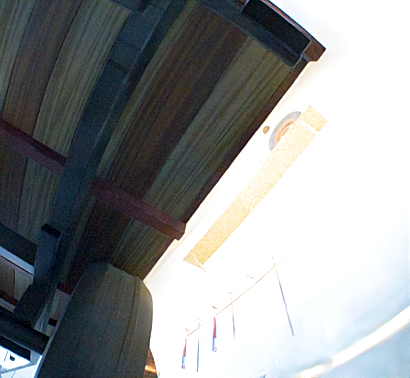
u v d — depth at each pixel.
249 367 1.546
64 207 0.597
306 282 1.575
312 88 3.023
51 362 0.385
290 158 2.534
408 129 1.323
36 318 0.670
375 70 1.902
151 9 0.373
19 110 0.621
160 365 2.758
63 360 0.393
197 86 0.610
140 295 0.665
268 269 2.011
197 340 2.378
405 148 1.298
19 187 0.763
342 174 1.785
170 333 3.051
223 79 0.600
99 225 0.844
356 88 2.089
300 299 1.535
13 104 0.609
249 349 1.667
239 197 2.756
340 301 1.245
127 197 0.752
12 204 0.803
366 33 1.812
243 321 1.933
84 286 0.576
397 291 0.959
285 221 2.190
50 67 0.564
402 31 1.359
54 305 1.153
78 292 0.550
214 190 4.676
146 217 0.762
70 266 0.972
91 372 0.408
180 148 0.699
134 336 0.526
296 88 3.547
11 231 0.764
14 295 1.153
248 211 2.879
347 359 0.986
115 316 0.538
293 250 1.884
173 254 4.954
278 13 0.347
